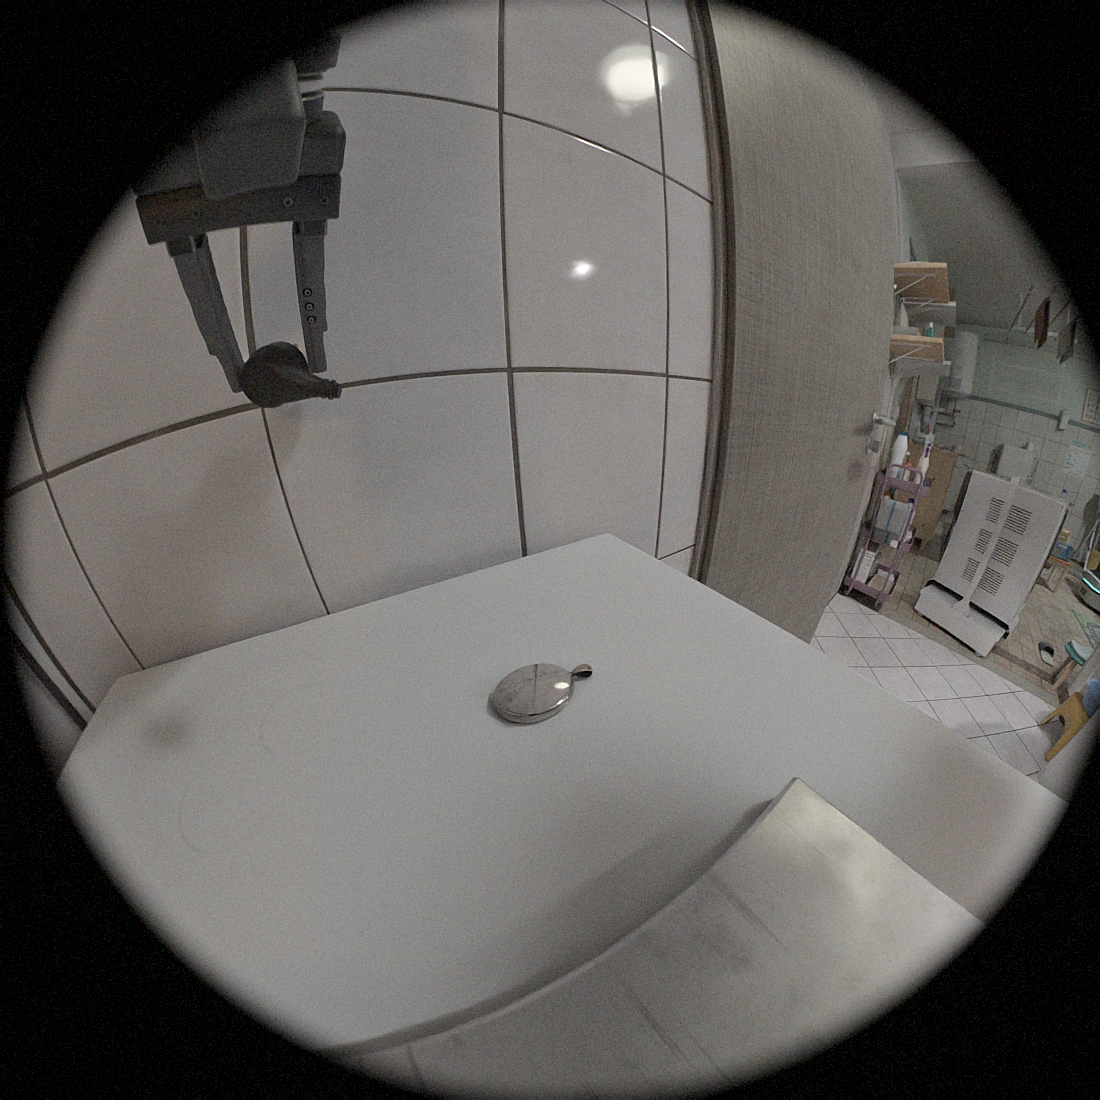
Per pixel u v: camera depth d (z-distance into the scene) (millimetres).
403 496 256
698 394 395
